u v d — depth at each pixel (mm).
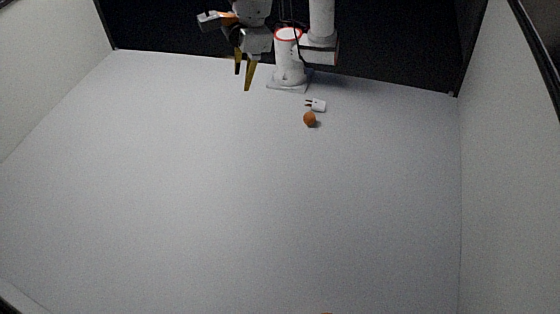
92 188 1122
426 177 1073
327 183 1084
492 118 844
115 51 1779
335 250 927
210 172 1143
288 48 1281
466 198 953
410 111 1289
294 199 1051
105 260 932
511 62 745
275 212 1023
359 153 1160
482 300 641
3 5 1068
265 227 991
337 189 1066
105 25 1664
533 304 436
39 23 1282
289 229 982
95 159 1217
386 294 829
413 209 996
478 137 948
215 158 1184
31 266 914
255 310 825
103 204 1073
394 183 1066
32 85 1329
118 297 853
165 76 1553
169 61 1643
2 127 1215
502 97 786
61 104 1484
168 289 870
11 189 1136
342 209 1016
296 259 917
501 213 665
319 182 1089
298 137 1228
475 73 1085
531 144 579
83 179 1152
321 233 966
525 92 641
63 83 1507
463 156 1082
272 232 978
